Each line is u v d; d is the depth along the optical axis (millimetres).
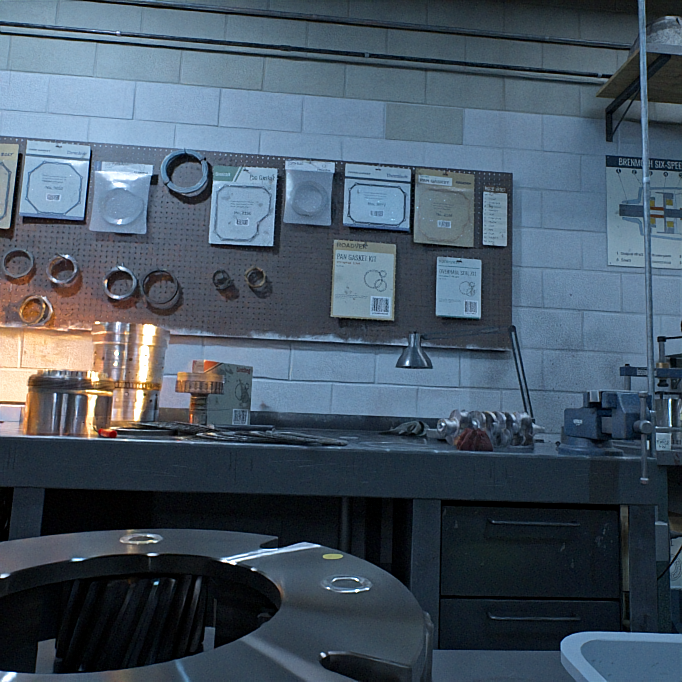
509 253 2655
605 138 2798
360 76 2733
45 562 153
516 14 2839
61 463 1384
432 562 1432
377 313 2550
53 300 2463
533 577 1479
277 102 2683
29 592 156
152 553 167
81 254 2496
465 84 2772
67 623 164
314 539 2463
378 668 102
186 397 2490
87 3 2666
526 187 2735
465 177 2669
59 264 2483
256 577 154
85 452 1391
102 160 2553
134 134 2610
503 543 1483
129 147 2569
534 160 2754
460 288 2592
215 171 2574
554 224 2723
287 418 2502
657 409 2182
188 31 2690
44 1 2650
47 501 1546
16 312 2445
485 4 2831
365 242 2582
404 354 2225
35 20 2635
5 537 1522
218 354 2523
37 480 1375
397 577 2041
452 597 1837
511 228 2670
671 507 2607
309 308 2549
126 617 161
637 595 1463
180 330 2492
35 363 2455
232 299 2526
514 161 2745
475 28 2811
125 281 2497
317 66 2722
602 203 2756
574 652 183
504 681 212
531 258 2694
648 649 194
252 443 1444
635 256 2733
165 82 2653
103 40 2654
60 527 1639
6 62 2603
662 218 2767
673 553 2235
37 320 2368
